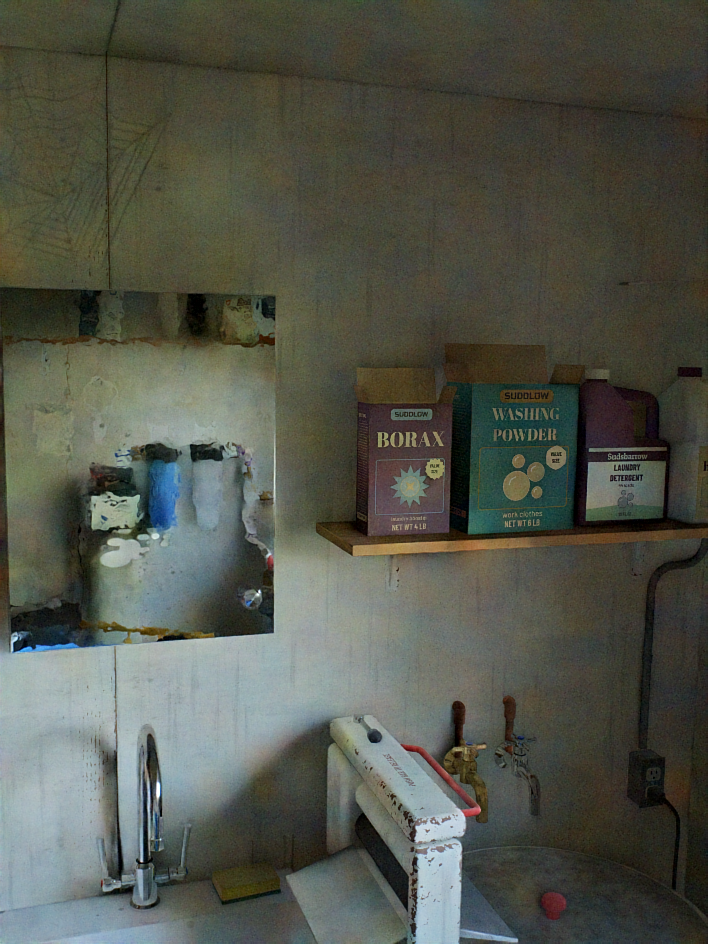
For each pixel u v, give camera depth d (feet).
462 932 4.796
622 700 6.642
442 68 5.267
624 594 6.543
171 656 5.634
